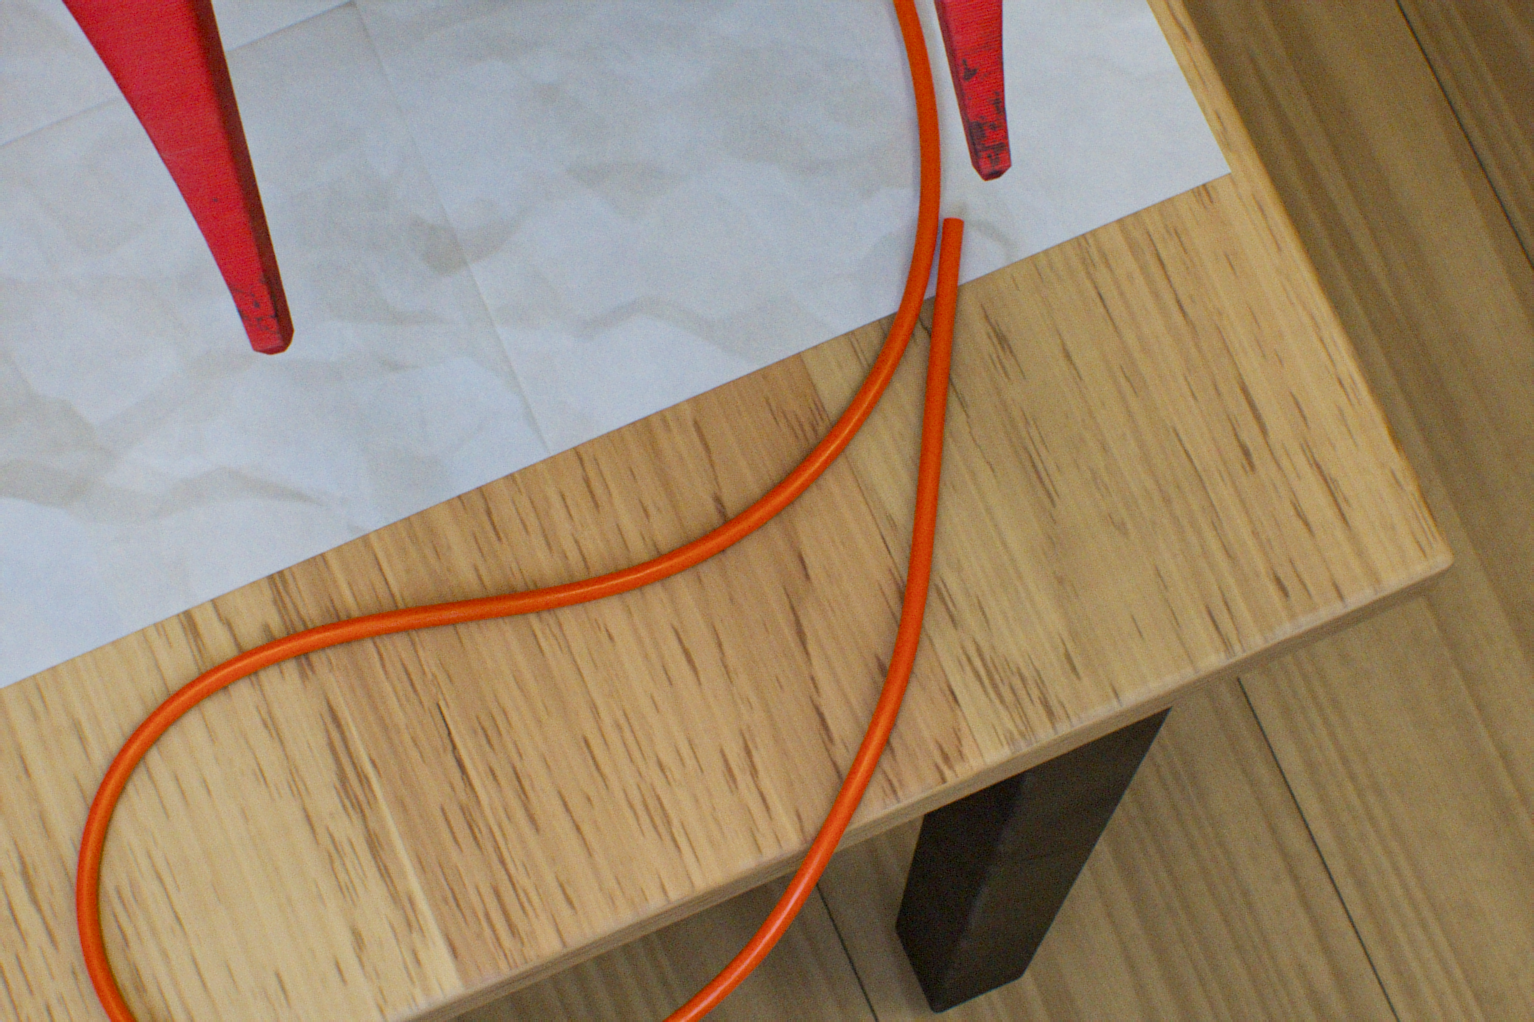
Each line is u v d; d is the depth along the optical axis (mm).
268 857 705
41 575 718
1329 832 1476
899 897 1469
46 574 718
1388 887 1471
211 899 703
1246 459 726
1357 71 1557
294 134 741
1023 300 734
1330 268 1535
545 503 723
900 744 712
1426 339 1528
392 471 724
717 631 717
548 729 712
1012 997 1459
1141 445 727
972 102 425
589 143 741
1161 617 718
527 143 741
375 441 725
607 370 729
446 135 741
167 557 719
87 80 743
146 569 718
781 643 716
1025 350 731
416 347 730
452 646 715
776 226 737
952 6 422
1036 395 729
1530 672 1493
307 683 713
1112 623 718
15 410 726
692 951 1462
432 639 716
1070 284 735
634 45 746
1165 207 739
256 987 699
